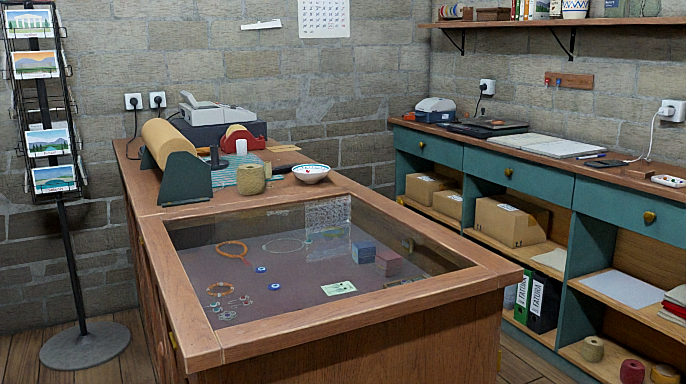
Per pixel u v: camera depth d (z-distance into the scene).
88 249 2.550
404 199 3.111
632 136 2.019
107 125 2.446
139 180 1.687
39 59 1.939
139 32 2.404
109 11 2.327
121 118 2.467
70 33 2.280
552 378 2.130
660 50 1.868
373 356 0.933
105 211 2.541
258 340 0.796
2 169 2.296
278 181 1.655
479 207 2.568
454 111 2.838
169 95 2.536
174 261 1.072
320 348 0.876
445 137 2.632
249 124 2.187
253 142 2.087
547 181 2.068
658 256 1.983
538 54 2.388
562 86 2.280
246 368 0.822
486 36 2.678
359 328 0.902
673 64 1.834
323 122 2.940
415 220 1.294
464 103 2.913
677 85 1.830
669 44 1.836
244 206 1.416
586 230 2.039
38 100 2.060
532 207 2.440
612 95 2.075
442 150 2.670
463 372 1.051
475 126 2.538
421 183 2.980
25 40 2.210
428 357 0.995
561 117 2.321
